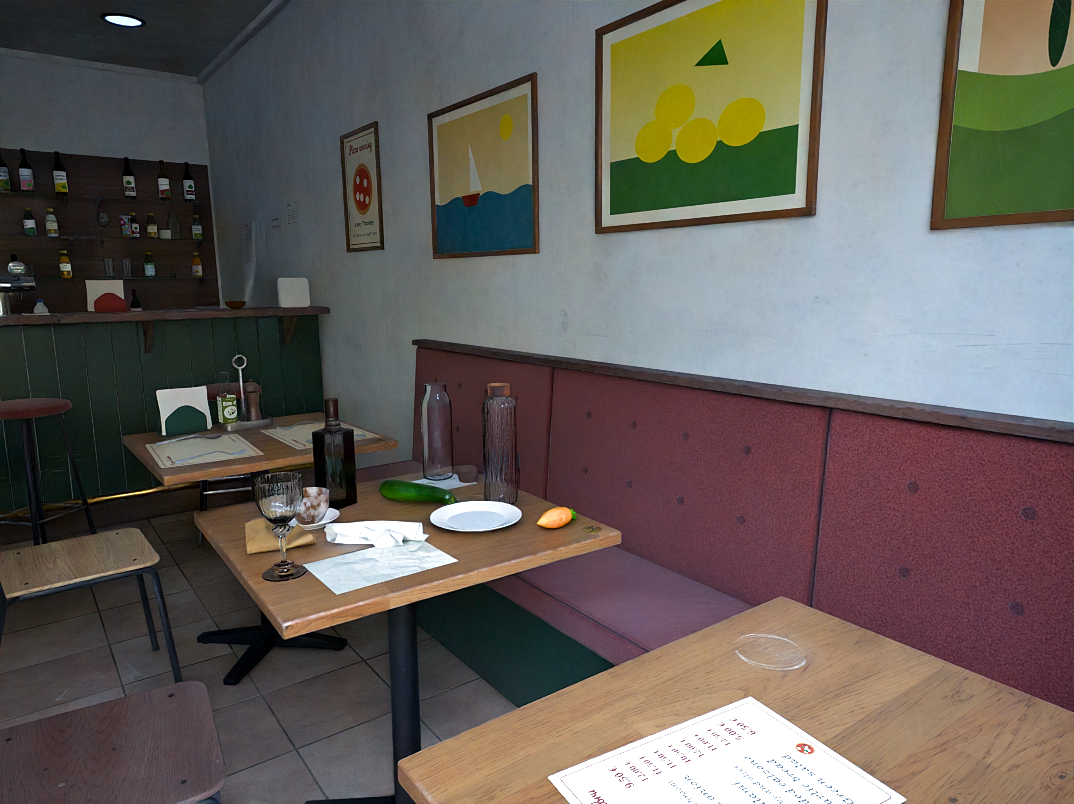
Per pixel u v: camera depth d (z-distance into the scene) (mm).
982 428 1411
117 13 4654
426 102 3167
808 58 1705
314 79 4163
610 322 2356
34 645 2683
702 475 1989
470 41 2841
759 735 864
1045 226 1367
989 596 1423
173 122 6057
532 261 2665
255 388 2740
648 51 2100
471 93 2874
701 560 1999
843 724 886
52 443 3763
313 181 4352
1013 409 1440
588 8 2289
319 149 4220
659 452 2117
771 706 923
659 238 2145
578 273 2460
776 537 1803
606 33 2225
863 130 1622
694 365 2086
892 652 1051
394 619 1644
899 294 1594
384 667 2475
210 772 1271
